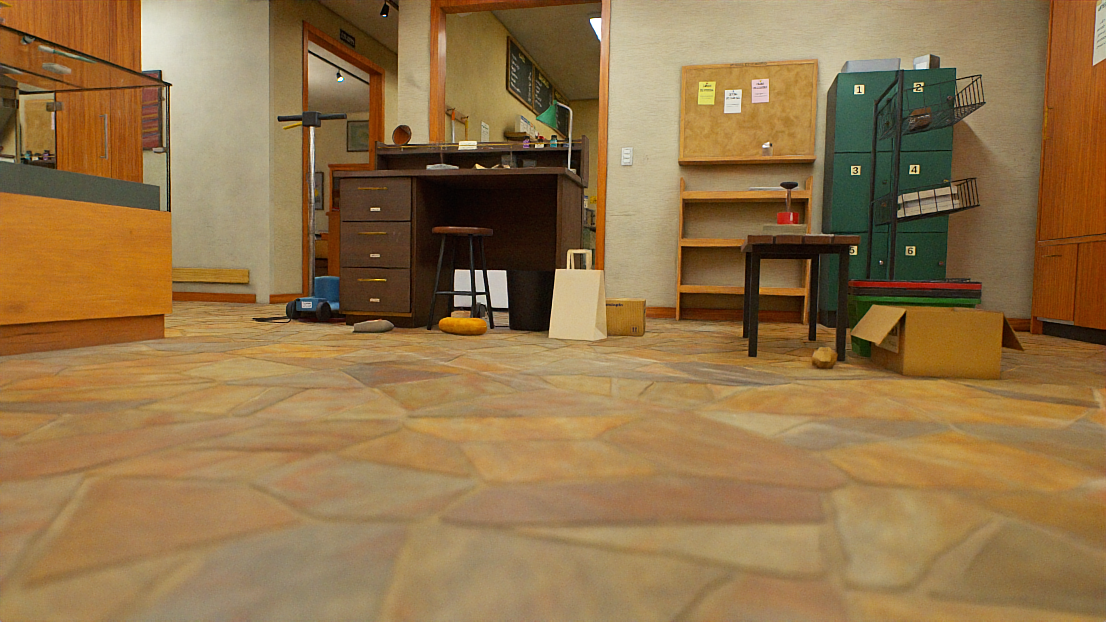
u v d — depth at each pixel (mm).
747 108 4493
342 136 11540
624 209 4740
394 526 783
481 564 686
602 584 648
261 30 5359
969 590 650
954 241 4254
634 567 687
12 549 698
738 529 795
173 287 5674
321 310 3623
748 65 4475
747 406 1553
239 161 5464
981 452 1178
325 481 942
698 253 4634
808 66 4391
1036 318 3947
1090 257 3351
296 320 3812
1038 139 4118
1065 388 1919
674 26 4600
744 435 1267
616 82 4711
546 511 842
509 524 798
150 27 5606
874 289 2530
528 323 3450
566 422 1348
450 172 3307
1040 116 4110
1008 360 2578
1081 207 3471
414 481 950
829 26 4368
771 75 4448
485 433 1242
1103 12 3326
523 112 7807
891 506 887
